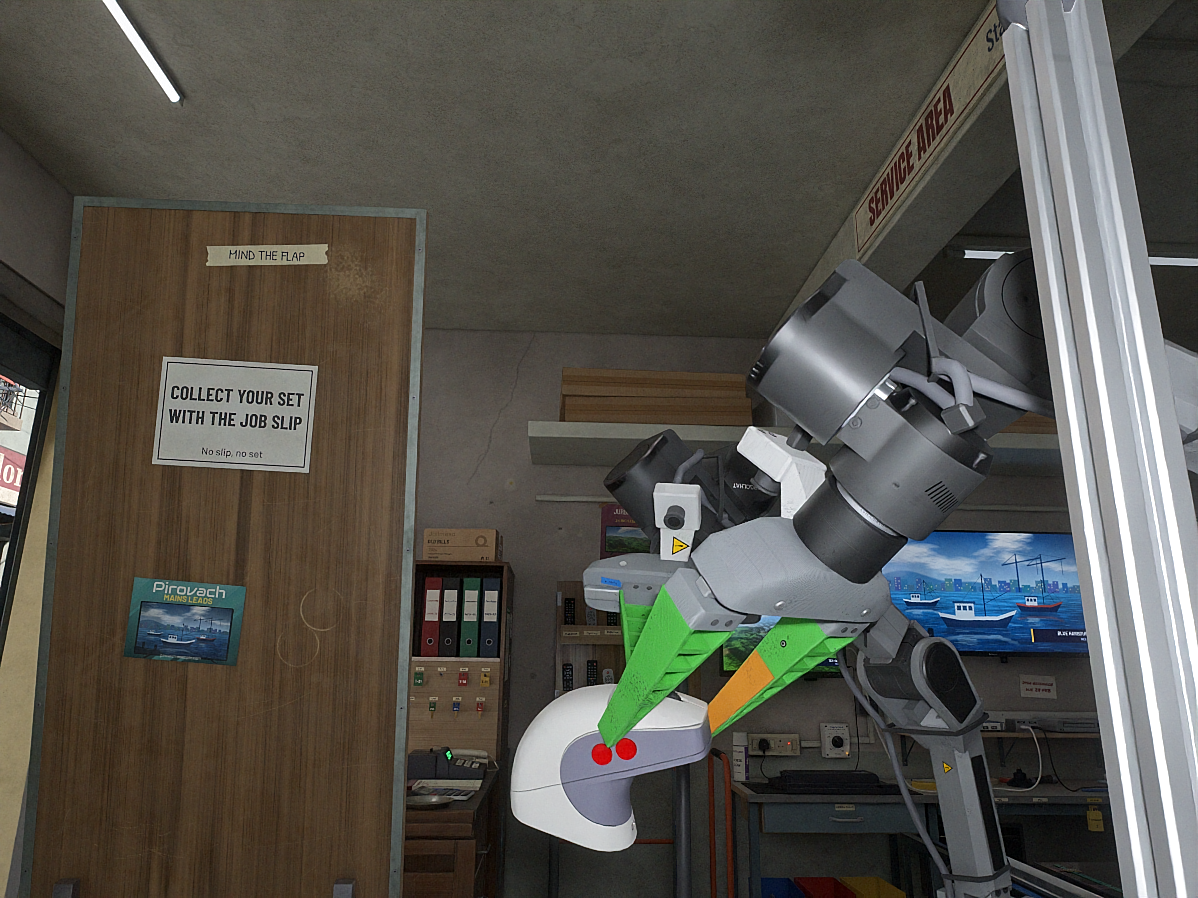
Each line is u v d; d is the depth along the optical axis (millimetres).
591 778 461
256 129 2552
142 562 1085
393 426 1116
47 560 1078
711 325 3983
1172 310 3753
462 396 3976
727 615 387
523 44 2188
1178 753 182
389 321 1128
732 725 3640
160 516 1091
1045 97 231
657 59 2236
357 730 1079
